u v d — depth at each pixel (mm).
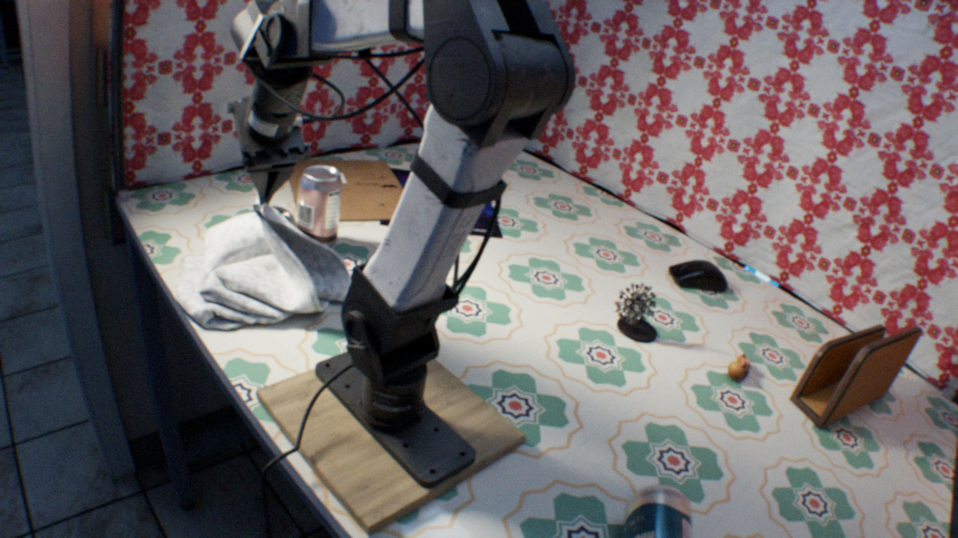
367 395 571
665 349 840
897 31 808
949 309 854
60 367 1635
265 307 713
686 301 979
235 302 698
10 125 3277
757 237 1136
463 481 570
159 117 927
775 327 961
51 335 1745
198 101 974
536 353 777
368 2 434
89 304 1108
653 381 769
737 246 1166
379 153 1302
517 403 686
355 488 518
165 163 980
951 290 847
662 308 942
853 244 978
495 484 574
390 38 436
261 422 580
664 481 612
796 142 1023
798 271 1082
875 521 584
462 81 366
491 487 570
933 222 855
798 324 988
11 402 1448
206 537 1299
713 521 568
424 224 458
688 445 669
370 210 1039
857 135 917
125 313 1199
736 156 1115
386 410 566
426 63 382
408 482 538
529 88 375
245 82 1037
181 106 948
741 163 1114
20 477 1254
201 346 679
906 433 749
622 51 1255
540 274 962
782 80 1012
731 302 1009
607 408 706
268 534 562
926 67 796
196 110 979
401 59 1268
